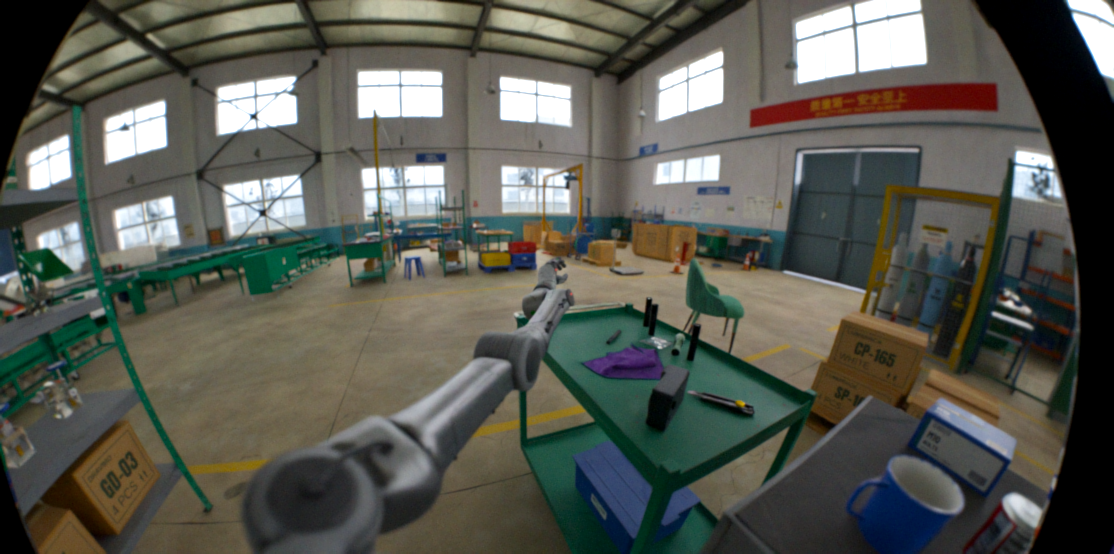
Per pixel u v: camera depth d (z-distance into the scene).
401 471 0.237
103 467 0.529
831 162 5.884
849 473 0.294
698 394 0.701
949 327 1.954
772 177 7.358
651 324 1.080
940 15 2.067
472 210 12.555
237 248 8.017
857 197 5.477
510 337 0.512
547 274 0.926
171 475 0.814
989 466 0.177
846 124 5.034
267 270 4.574
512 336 0.515
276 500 0.155
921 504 0.156
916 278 2.473
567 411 1.911
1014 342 1.393
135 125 6.363
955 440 0.234
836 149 5.473
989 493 0.168
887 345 1.169
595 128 13.058
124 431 0.664
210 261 5.662
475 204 12.509
